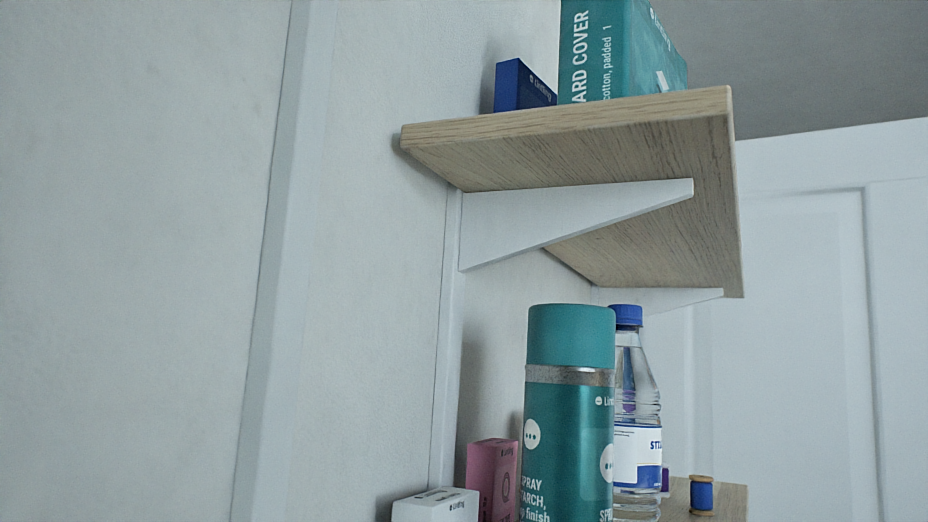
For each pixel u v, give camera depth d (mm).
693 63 2076
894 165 1235
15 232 228
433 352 527
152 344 280
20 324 229
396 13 482
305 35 359
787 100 2295
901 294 1191
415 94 507
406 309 487
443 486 485
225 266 319
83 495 249
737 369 1315
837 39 1885
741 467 1278
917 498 1123
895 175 1231
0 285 223
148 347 278
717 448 1307
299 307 346
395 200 475
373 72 450
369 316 439
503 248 531
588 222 505
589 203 507
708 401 1335
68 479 244
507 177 506
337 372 404
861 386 1204
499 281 669
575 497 427
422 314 510
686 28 1877
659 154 435
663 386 1382
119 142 267
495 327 656
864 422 1191
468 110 603
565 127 405
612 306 567
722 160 439
